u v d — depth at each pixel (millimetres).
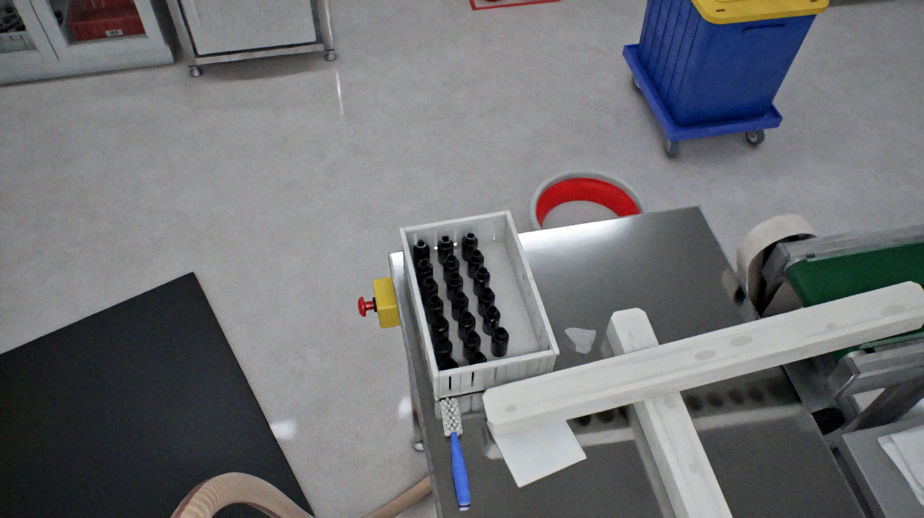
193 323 2165
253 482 948
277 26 2690
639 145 2691
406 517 1856
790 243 1257
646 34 2667
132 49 2789
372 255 2358
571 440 1135
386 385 2080
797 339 1102
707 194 2551
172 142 2651
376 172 2580
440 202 2501
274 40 2733
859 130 2769
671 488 1071
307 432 1989
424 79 2891
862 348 1135
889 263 1237
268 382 2077
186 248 2360
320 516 1853
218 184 2531
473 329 1213
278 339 2163
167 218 2434
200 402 2012
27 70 2805
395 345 2159
